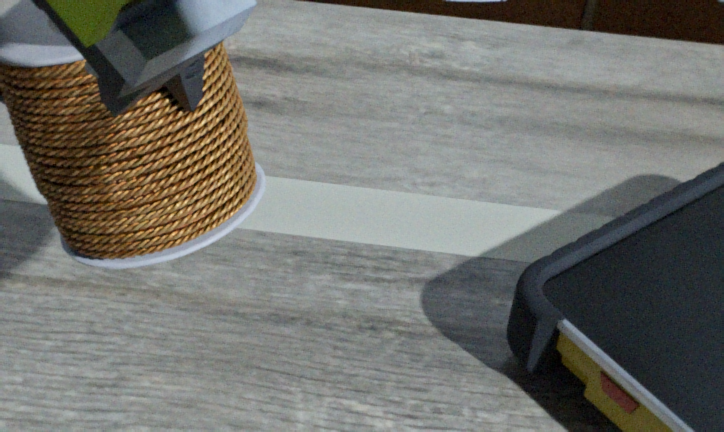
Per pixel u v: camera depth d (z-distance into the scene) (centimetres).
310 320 66.3
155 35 40.5
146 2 40.0
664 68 79.6
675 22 111.9
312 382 64.0
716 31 112.2
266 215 70.3
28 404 62.2
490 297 67.9
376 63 78.2
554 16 112.1
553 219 71.5
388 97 76.5
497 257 69.6
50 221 69.1
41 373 63.3
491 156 74.1
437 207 71.5
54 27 42.0
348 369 64.6
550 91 77.7
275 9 80.6
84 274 67.1
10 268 67.0
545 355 63.3
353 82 77.1
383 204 71.4
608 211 72.2
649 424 60.4
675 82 78.9
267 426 62.3
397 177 72.7
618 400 61.2
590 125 76.2
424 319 66.8
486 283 68.5
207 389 63.3
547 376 65.1
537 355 63.3
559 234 70.9
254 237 69.4
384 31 80.0
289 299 67.0
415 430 62.7
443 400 63.9
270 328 65.8
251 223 69.9
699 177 68.3
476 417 63.4
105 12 38.4
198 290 67.0
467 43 79.8
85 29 39.1
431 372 64.8
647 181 73.7
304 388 63.8
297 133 74.2
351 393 63.8
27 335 64.6
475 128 75.4
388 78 77.5
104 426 61.7
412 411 63.4
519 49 79.8
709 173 68.5
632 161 74.6
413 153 73.9
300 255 68.8
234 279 67.6
